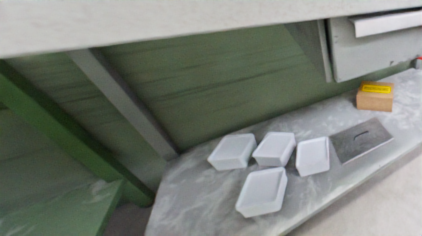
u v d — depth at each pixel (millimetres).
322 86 1109
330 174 727
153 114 717
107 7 143
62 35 137
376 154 810
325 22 352
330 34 298
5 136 546
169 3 160
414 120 994
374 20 296
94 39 146
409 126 956
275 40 854
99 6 141
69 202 617
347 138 870
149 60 649
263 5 200
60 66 549
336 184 696
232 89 838
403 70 1489
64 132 561
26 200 623
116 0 144
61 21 134
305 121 961
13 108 493
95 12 141
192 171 719
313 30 325
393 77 1359
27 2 124
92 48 535
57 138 558
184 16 169
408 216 785
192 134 822
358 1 261
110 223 731
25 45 130
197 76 745
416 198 846
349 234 726
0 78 464
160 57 662
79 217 583
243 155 715
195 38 694
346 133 895
